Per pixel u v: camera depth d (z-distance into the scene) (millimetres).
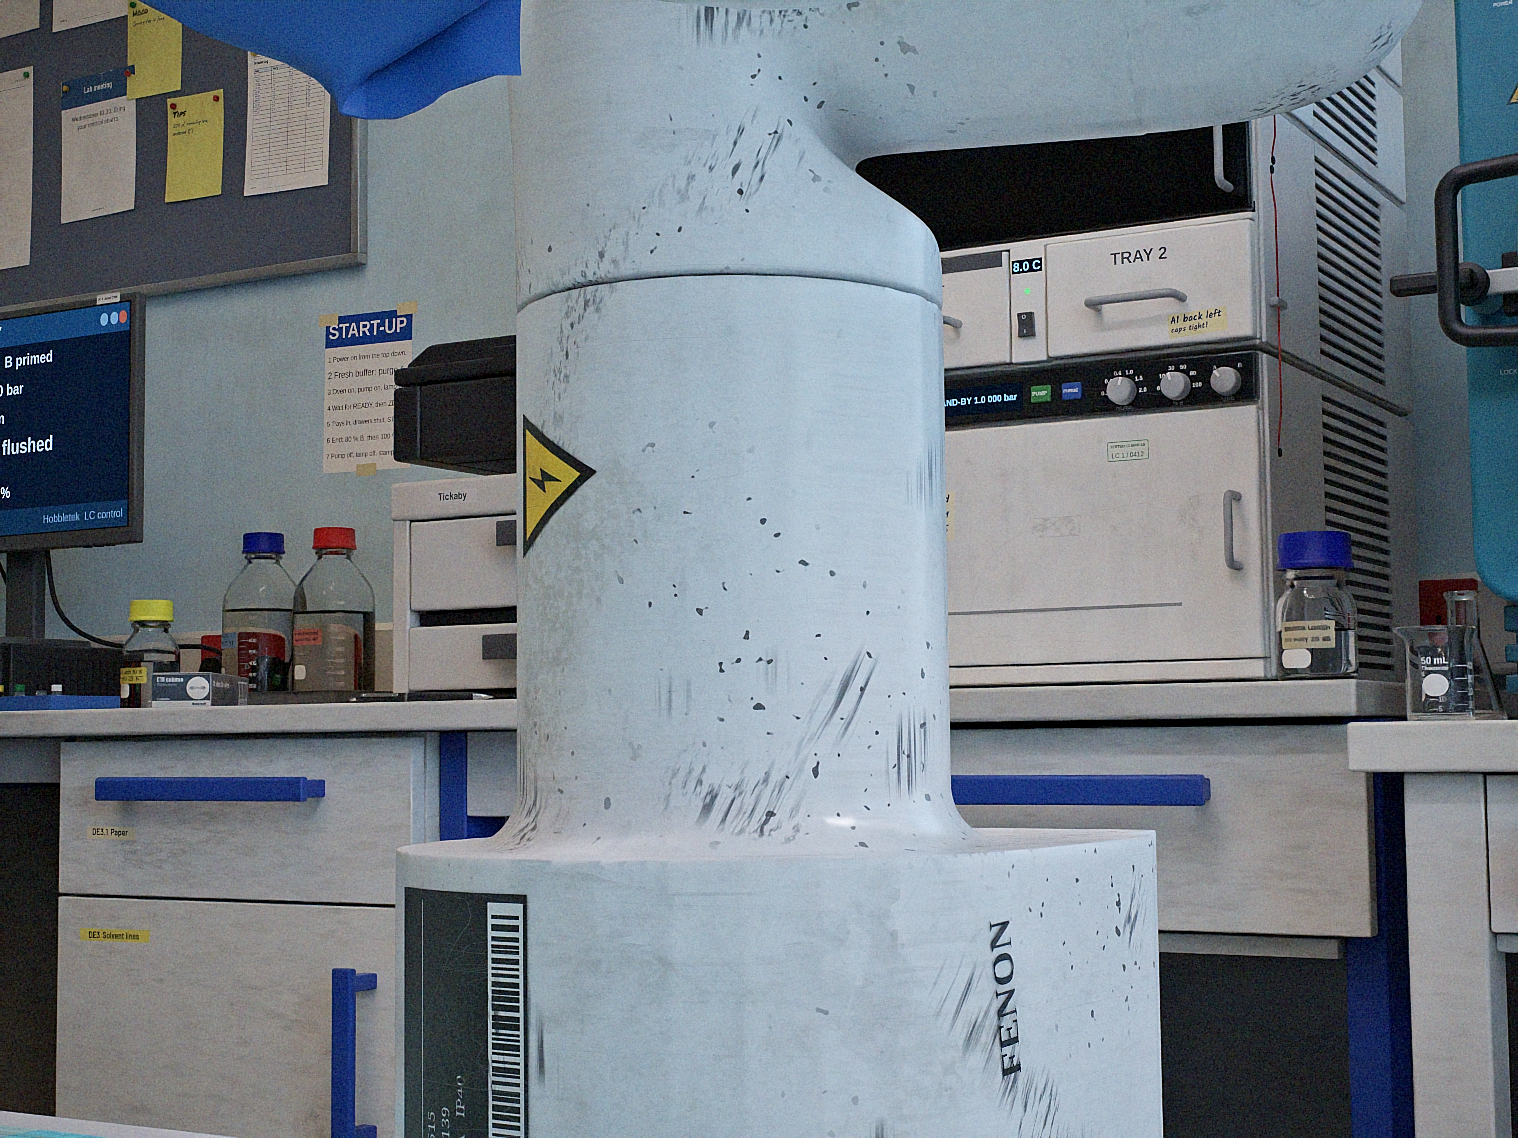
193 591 3090
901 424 393
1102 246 1720
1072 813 1655
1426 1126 1407
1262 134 1688
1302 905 1565
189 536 3100
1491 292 1406
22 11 3314
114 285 3186
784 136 388
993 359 1765
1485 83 1467
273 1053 2025
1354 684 1528
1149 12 377
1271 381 1678
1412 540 2025
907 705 389
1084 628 1713
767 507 378
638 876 353
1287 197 1736
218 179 3093
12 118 3312
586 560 385
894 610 388
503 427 2158
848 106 401
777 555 378
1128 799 1592
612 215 386
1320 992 2226
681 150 384
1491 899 1396
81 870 2160
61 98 3261
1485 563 1449
